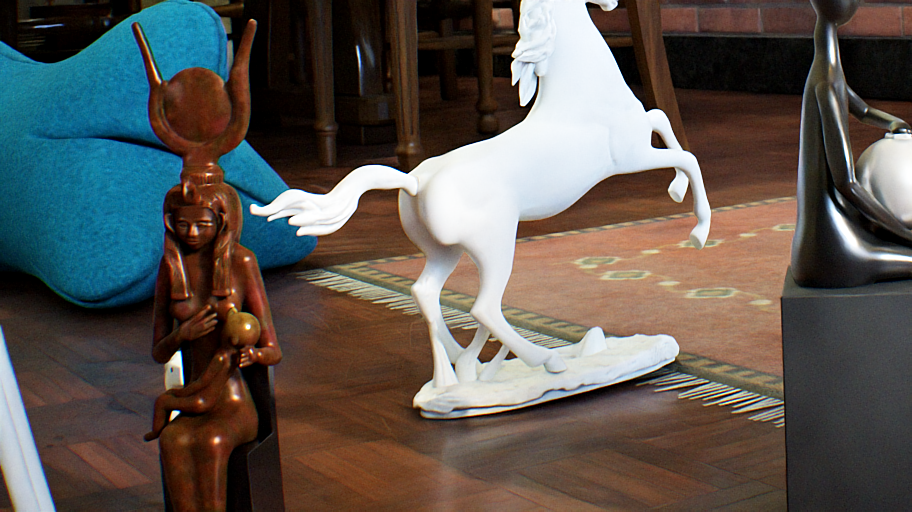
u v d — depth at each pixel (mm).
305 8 3616
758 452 997
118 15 3277
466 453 1017
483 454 1014
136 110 1556
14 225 1543
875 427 828
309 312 1469
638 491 930
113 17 3268
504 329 1117
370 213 2081
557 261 1665
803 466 833
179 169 1560
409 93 2205
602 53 1185
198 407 801
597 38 1185
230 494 804
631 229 1850
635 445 1023
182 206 815
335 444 1042
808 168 854
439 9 3170
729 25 3804
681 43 3943
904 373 826
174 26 1565
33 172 1522
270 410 843
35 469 734
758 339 1281
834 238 843
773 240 1736
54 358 1291
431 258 1130
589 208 2060
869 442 829
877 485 829
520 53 1158
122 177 1517
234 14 4032
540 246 1759
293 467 991
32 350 1320
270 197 1643
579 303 1450
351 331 1385
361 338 1357
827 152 844
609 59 1189
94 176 1507
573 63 1168
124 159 1532
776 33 3681
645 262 1640
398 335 1365
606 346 1201
